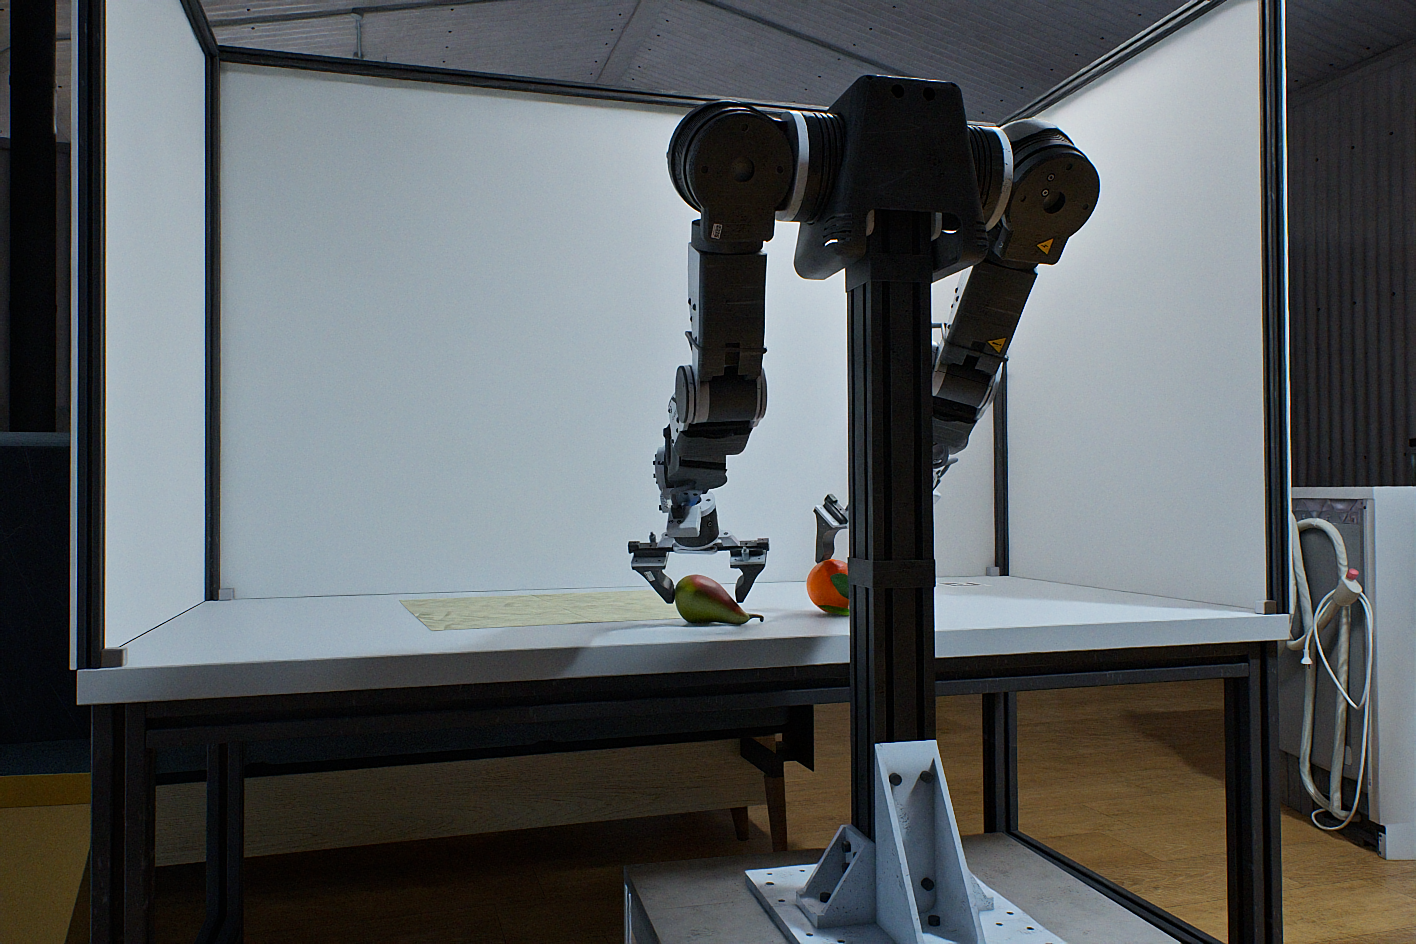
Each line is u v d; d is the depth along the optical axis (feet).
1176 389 5.329
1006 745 6.666
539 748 8.046
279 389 5.682
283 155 5.709
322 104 5.768
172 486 4.748
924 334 3.206
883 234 3.214
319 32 19.754
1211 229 5.100
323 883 7.819
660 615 4.706
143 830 3.432
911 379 3.193
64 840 5.931
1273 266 4.661
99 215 3.398
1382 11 17.275
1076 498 6.120
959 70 21.833
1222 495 5.032
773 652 3.995
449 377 5.926
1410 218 18.011
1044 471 6.424
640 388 6.225
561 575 6.078
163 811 7.277
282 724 3.550
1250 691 4.628
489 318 5.992
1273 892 4.641
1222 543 5.033
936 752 3.170
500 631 4.214
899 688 3.167
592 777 8.167
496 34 21.697
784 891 3.385
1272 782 4.651
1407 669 8.216
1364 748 8.330
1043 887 3.496
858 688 3.269
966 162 3.140
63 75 19.178
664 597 4.428
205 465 5.517
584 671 3.798
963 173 3.137
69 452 6.308
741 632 4.137
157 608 4.458
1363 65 18.749
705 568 6.314
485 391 5.979
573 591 5.914
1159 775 10.631
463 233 5.961
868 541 3.188
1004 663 4.300
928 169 3.111
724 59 23.493
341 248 5.782
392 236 5.856
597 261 6.168
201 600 5.425
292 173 5.720
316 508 5.723
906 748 3.157
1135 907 5.405
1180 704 14.139
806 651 4.032
